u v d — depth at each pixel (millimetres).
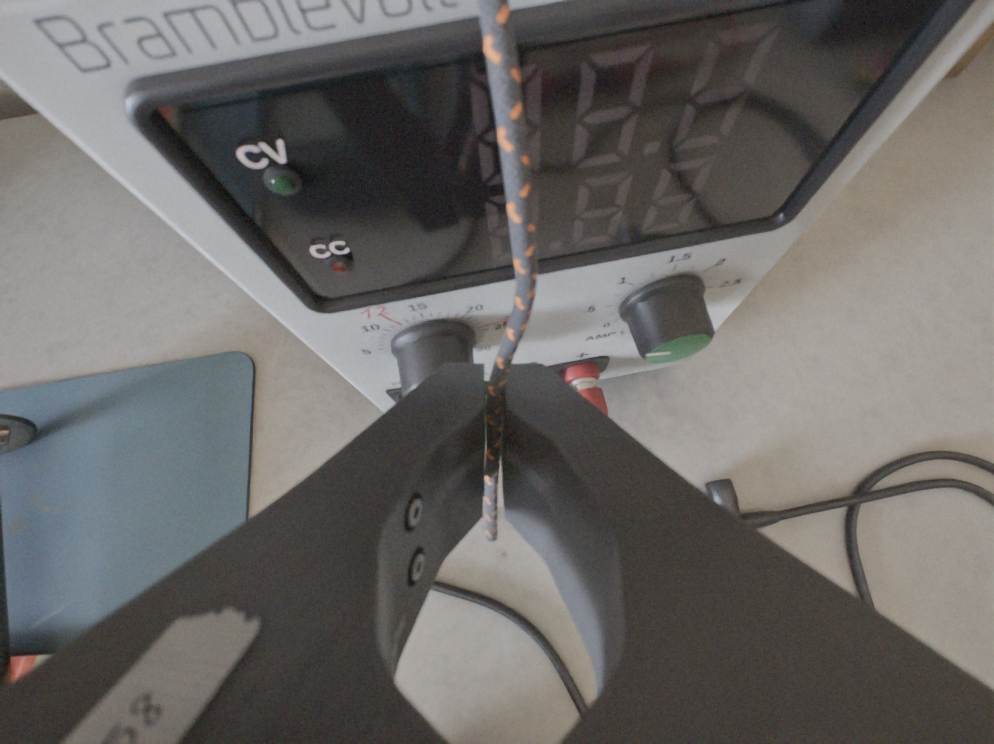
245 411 206
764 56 63
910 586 168
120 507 193
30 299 239
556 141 71
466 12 52
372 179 71
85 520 192
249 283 91
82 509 194
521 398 84
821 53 65
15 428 191
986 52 266
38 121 291
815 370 200
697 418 195
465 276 101
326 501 57
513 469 83
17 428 191
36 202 265
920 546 172
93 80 52
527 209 56
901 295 211
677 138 74
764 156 82
